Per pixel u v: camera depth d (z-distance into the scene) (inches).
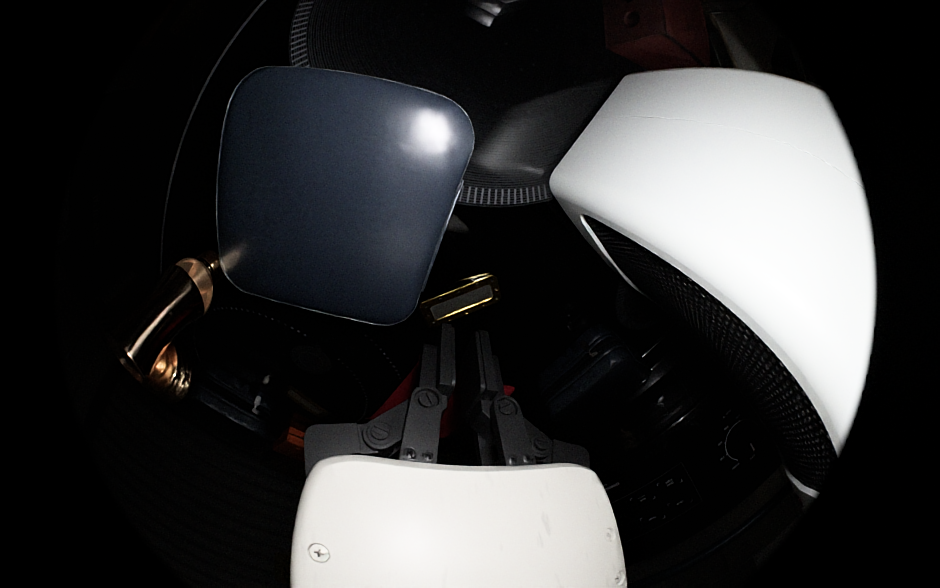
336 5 2.19
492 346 7.95
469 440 12.25
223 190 2.37
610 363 6.99
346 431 2.71
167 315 2.50
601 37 3.18
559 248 6.31
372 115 2.43
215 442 22.70
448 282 6.32
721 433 5.63
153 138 11.47
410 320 6.79
